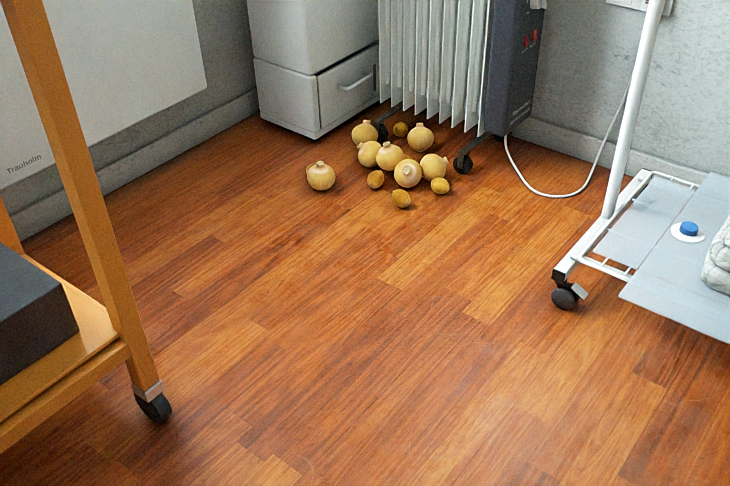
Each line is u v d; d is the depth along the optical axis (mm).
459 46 1679
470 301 1447
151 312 1444
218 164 1876
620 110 1726
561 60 1757
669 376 1283
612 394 1254
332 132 1993
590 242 1403
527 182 1777
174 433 1212
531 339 1361
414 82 1859
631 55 1640
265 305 1452
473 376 1294
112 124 1610
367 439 1193
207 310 1445
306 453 1174
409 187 1754
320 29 1770
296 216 1688
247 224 1668
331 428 1212
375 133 1887
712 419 1207
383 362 1325
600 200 1710
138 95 1636
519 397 1254
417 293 1470
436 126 2005
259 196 1757
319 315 1426
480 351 1341
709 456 1151
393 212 1691
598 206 1691
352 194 1754
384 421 1221
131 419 1237
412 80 1846
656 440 1178
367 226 1651
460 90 1759
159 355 1352
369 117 2055
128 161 1792
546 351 1337
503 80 1633
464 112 1826
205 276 1527
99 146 1721
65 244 1625
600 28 1653
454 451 1171
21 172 1478
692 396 1246
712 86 1561
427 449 1175
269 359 1338
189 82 1740
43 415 1014
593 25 1660
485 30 1669
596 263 1368
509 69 1611
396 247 1588
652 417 1214
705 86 1570
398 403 1250
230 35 1917
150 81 1648
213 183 1806
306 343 1367
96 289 1503
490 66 1638
